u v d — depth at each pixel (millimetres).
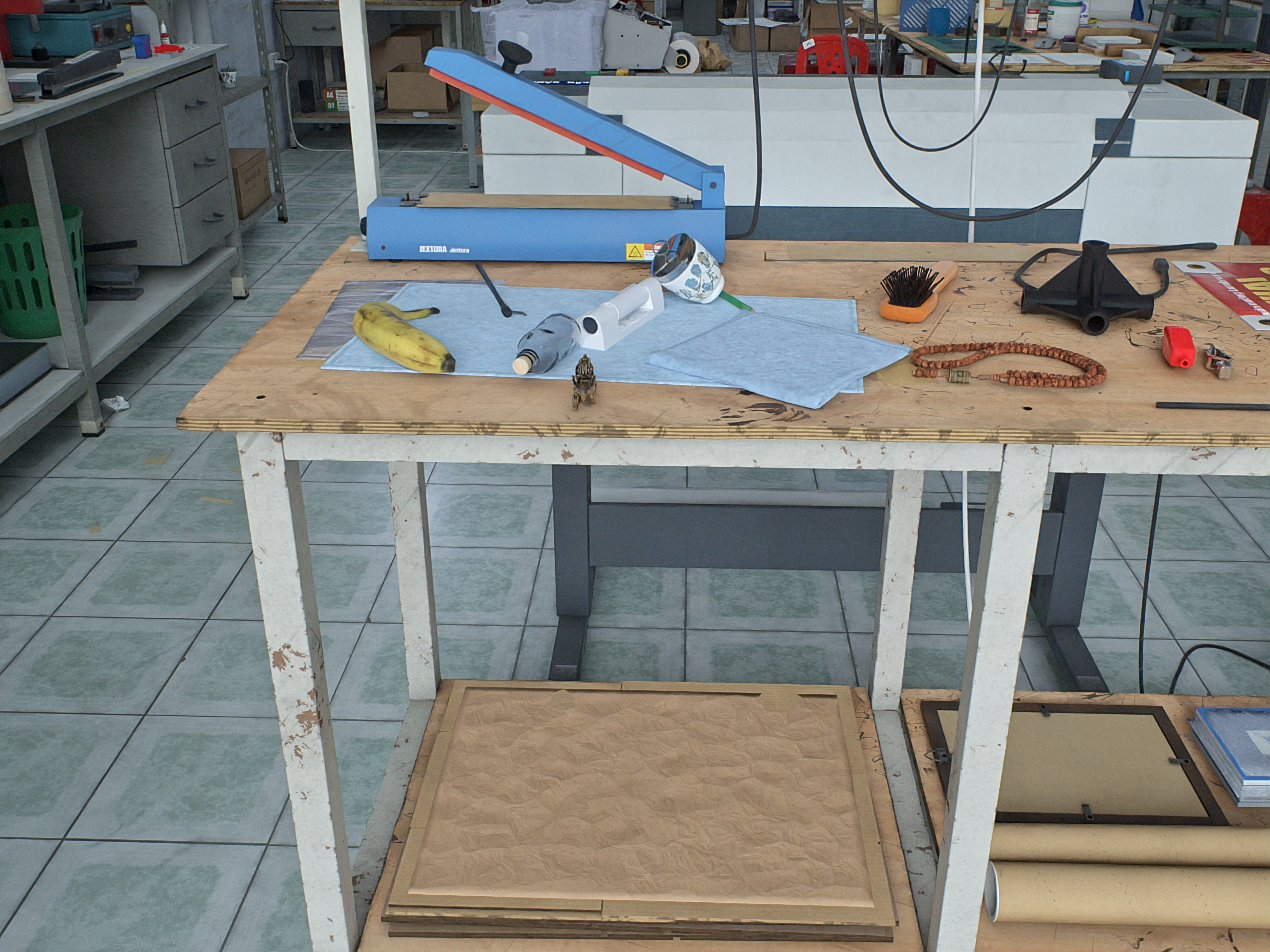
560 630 2180
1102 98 1705
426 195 1502
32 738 2034
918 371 1129
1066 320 1291
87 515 2749
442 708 1773
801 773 1592
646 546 2159
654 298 1290
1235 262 1489
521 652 2263
